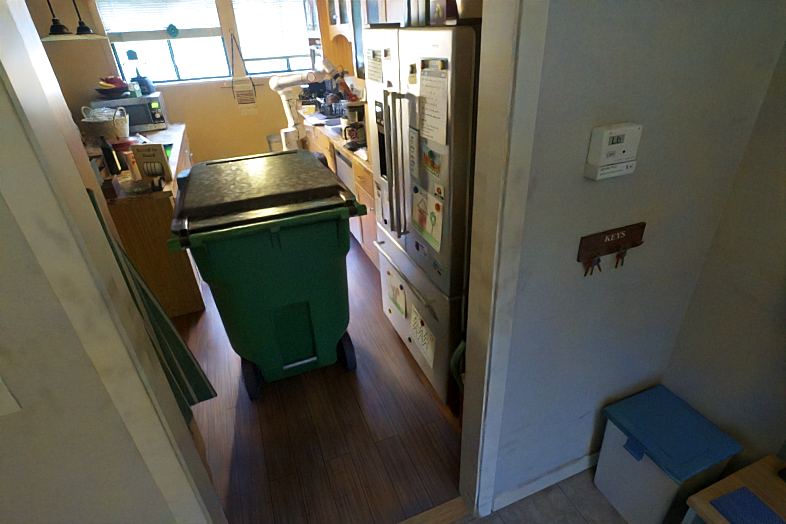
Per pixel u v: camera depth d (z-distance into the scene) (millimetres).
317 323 2235
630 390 1743
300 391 2381
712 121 1206
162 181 2711
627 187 1198
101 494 1004
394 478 1900
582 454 1842
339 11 3663
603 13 926
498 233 1096
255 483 1911
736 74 1158
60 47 4135
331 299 2196
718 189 1358
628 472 1607
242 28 4605
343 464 1972
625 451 1594
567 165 1081
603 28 942
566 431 1699
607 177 1086
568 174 1096
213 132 4964
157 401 948
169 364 1355
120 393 891
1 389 805
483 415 1435
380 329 2831
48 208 695
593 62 972
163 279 2920
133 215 2670
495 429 1477
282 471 1956
